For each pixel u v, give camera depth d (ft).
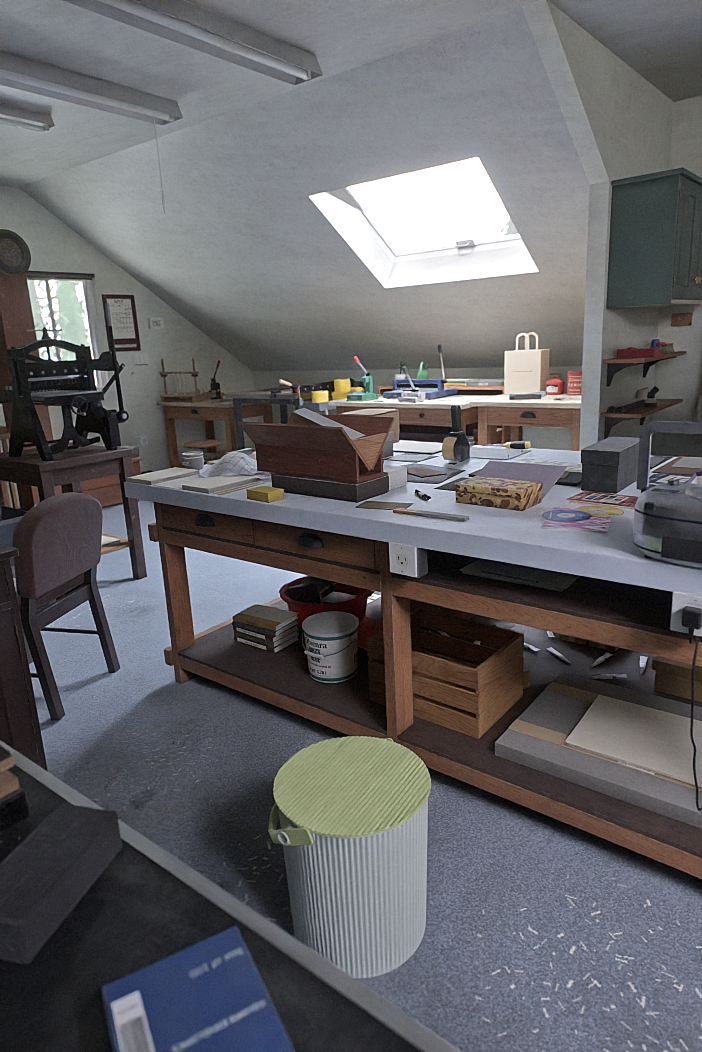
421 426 19.054
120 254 19.407
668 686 7.227
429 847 5.893
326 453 6.879
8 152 14.697
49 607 8.319
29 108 12.143
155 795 6.762
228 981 2.430
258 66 10.156
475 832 6.042
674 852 5.204
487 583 5.925
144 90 11.529
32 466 11.427
